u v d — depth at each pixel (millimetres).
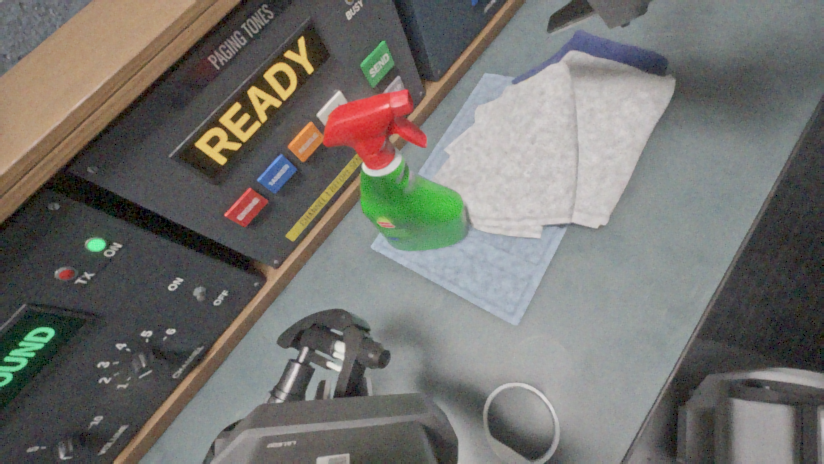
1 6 336
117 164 283
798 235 942
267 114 356
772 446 324
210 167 338
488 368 359
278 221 439
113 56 263
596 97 393
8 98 305
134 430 425
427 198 352
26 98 287
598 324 344
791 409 317
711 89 420
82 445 366
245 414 425
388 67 448
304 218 470
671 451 706
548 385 334
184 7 261
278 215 434
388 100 242
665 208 374
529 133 384
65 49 318
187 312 401
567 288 369
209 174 340
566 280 373
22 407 316
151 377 382
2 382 292
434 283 422
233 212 379
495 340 369
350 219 514
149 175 304
